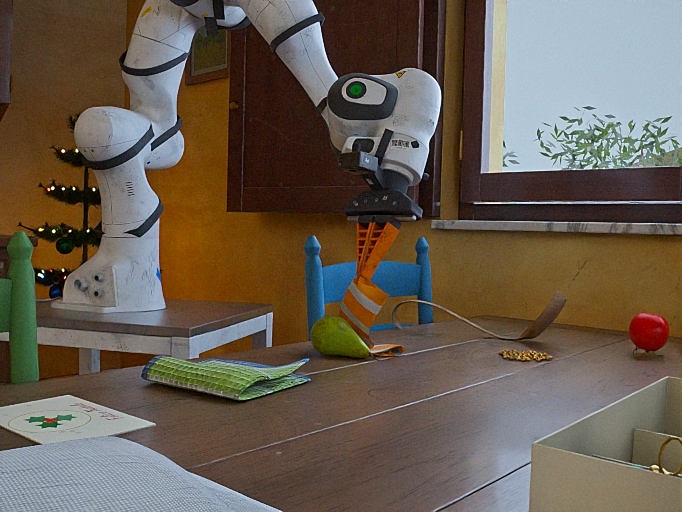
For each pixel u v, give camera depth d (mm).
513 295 1530
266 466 516
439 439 595
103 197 1289
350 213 1060
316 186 1768
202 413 657
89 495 365
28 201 2374
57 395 706
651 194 1354
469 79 1634
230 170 1933
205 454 539
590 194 1438
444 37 1635
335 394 749
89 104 2527
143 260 1296
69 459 403
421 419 658
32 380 805
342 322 972
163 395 722
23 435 564
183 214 2377
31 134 2370
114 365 2659
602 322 1394
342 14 1717
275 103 1845
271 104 1853
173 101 1308
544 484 353
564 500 346
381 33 1654
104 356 2625
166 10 1235
